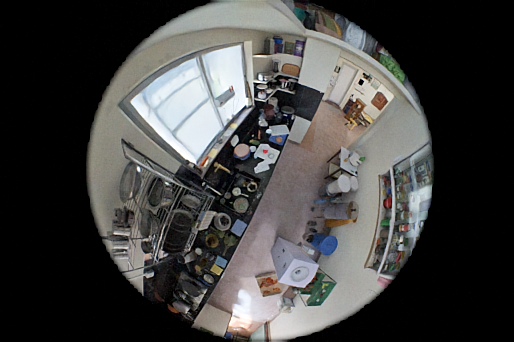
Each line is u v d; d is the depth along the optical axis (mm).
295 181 2036
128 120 183
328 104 3308
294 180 2044
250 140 1420
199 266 725
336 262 899
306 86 1131
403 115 386
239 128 1244
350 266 629
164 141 515
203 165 960
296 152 2307
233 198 1377
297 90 1256
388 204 504
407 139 385
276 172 2115
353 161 1400
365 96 2730
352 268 578
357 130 2777
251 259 1441
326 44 466
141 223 298
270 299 1005
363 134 1338
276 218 1759
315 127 2664
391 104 539
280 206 1846
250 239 1604
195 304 408
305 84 1112
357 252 686
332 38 284
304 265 695
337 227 1386
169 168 533
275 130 1553
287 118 1584
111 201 142
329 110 3114
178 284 535
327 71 784
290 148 2349
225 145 1116
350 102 2860
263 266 1379
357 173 1389
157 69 196
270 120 1652
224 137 1095
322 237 1285
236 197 1383
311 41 517
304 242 1550
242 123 1256
